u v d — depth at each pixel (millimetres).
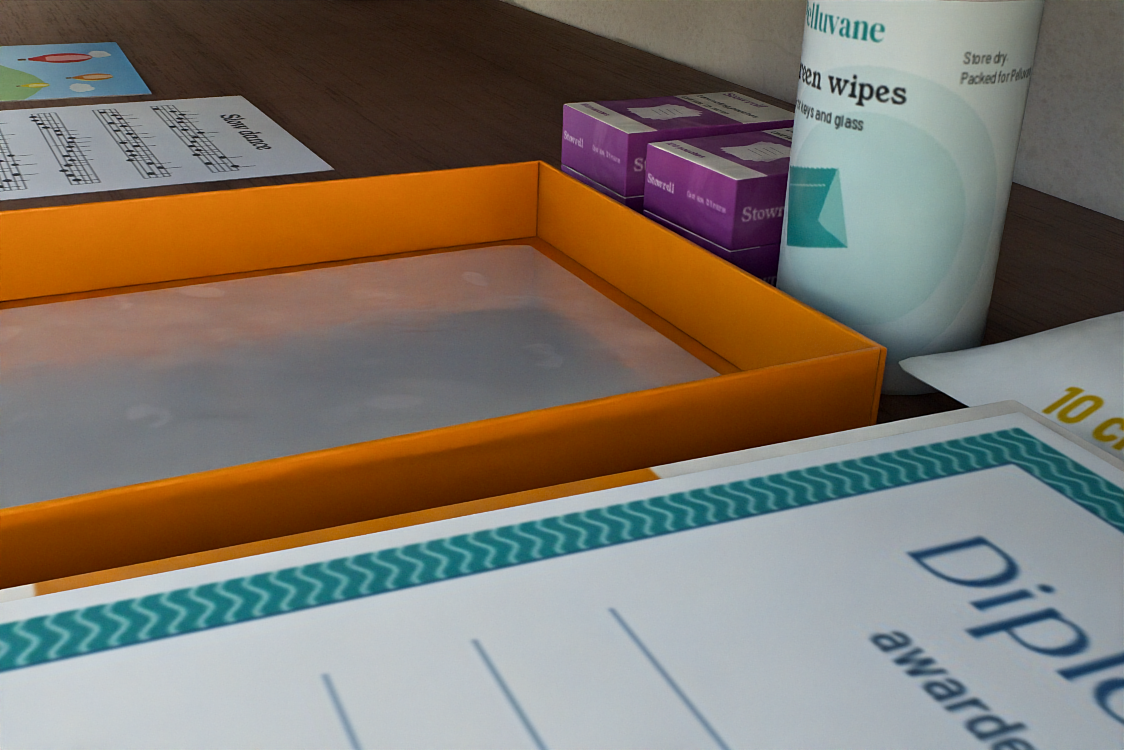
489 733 226
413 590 266
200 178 703
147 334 494
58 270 524
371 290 546
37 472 392
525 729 227
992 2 417
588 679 241
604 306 538
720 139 572
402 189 579
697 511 300
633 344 501
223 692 234
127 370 463
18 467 394
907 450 333
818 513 301
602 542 286
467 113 873
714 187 525
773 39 988
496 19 1252
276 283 550
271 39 1109
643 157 586
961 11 416
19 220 510
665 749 224
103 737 222
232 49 1060
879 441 337
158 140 775
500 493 361
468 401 448
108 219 526
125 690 234
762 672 245
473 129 831
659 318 527
